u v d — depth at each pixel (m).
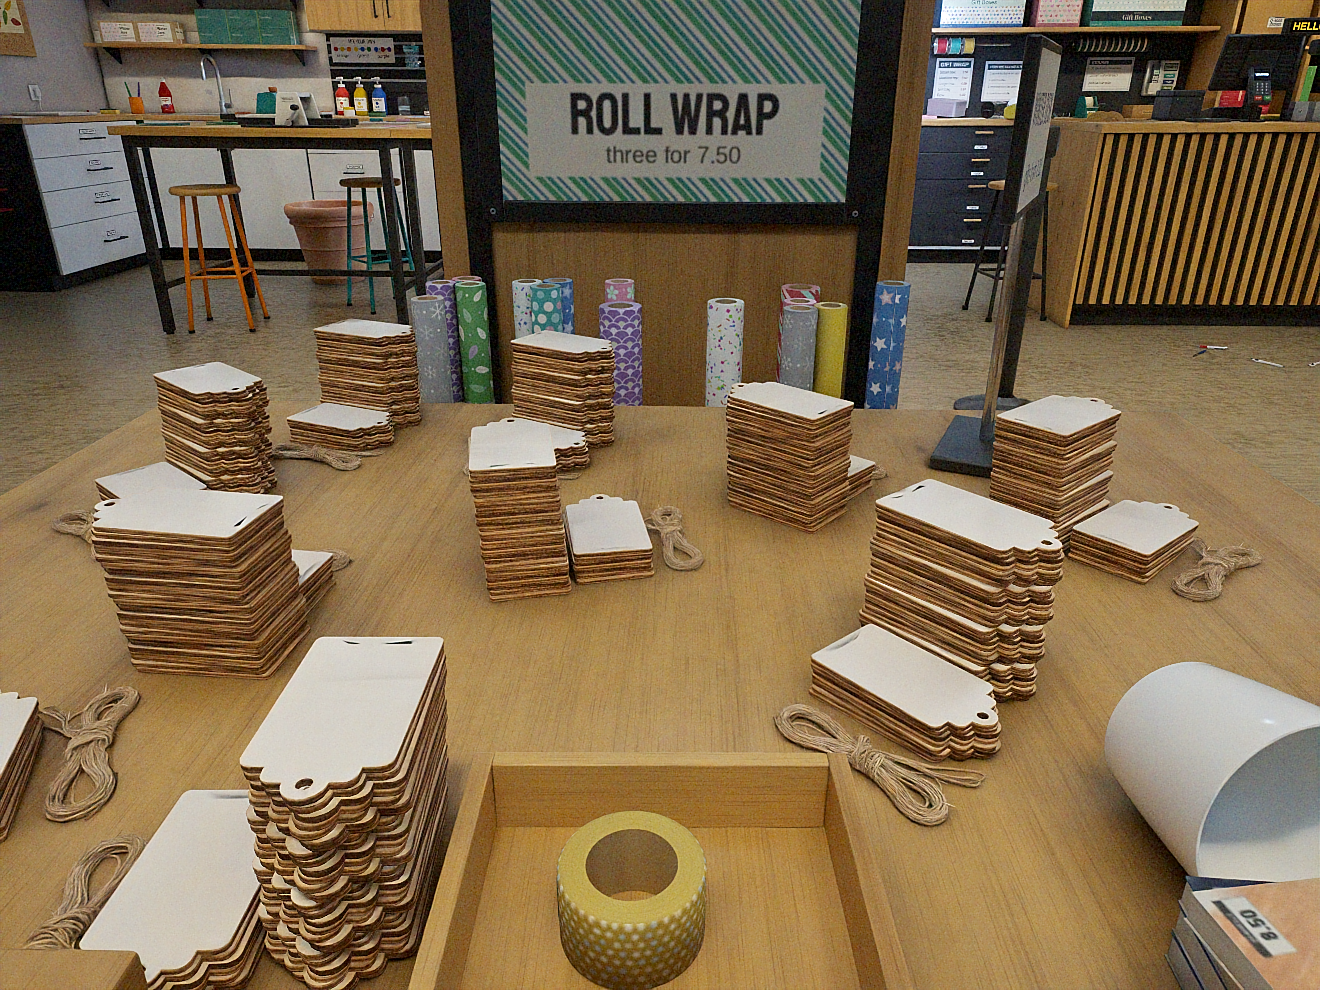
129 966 0.176
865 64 1.112
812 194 1.175
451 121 1.159
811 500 0.632
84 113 5.426
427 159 5.784
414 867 0.322
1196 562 0.605
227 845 0.346
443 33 1.120
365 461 0.766
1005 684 0.457
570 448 0.741
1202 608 0.550
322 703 0.320
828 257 1.219
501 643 0.512
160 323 4.455
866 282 1.223
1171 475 0.743
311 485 0.719
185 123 4.012
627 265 1.232
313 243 5.268
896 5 1.094
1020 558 0.434
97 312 4.669
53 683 0.477
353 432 0.776
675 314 1.256
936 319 4.598
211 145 3.923
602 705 0.460
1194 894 0.294
